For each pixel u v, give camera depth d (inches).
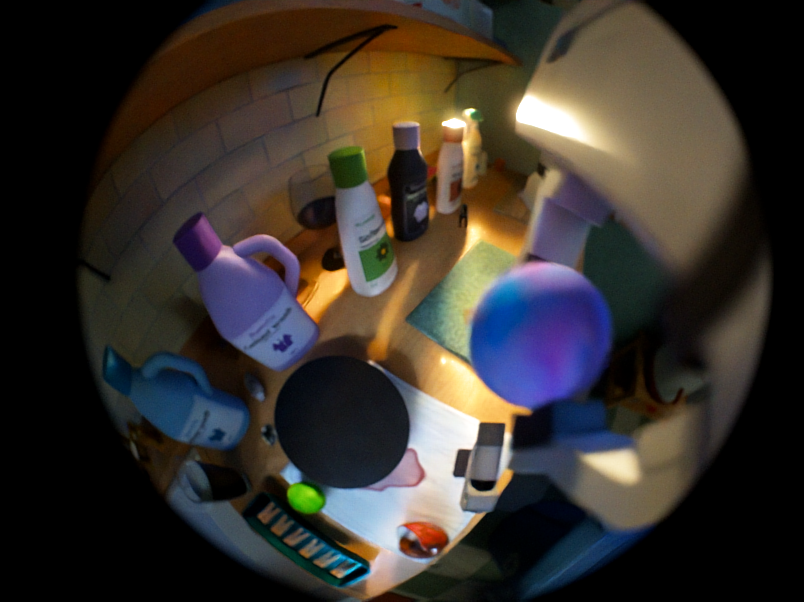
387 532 5.46
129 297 4.53
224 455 6.62
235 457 6.89
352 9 3.57
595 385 38.81
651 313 28.09
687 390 12.56
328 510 6.08
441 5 6.74
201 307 11.46
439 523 6.02
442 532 4.93
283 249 9.73
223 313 7.18
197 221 5.15
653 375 21.90
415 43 11.69
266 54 5.50
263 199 13.87
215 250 6.27
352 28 5.96
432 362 12.99
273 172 13.54
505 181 28.80
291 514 4.82
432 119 26.83
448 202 21.80
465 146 22.79
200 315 11.47
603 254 30.46
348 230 12.06
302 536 3.81
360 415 9.28
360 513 6.29
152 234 6.07
